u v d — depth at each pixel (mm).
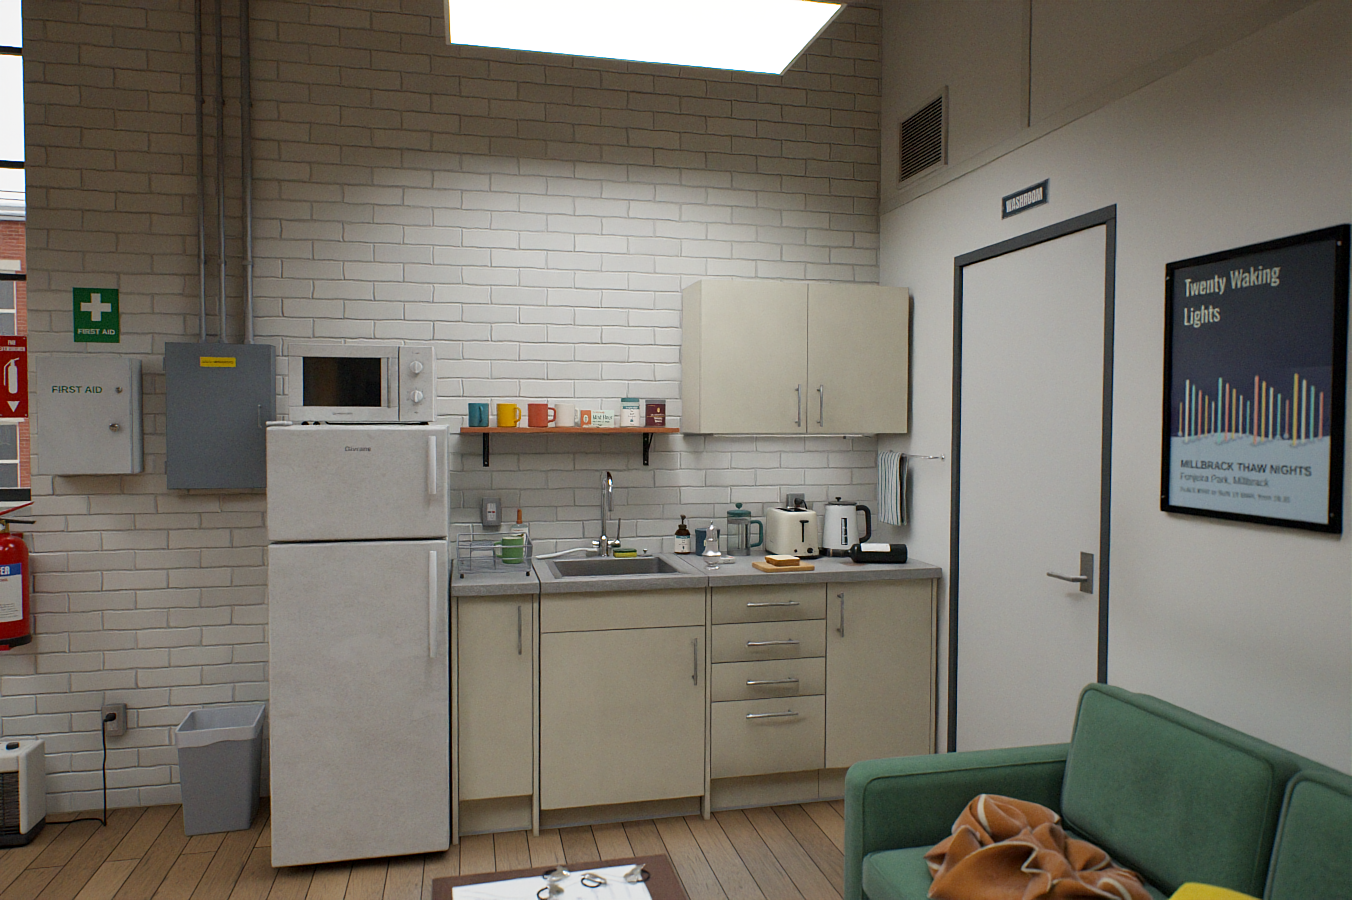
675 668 3304
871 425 3715
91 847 3129
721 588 3344
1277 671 2081
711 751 3356
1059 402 2855
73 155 3334
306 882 2898
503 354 3706
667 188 3836
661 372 3857
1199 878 1896
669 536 3889
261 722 3396
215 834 3230
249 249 3439
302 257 3522
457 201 3645
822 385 3614
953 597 3455
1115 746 2174
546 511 3767
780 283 3606
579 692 3228
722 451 3929
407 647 2973
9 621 3199
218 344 3371
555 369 3756
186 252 3429
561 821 3295
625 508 3842
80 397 3250
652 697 3288
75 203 3340
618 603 3248
